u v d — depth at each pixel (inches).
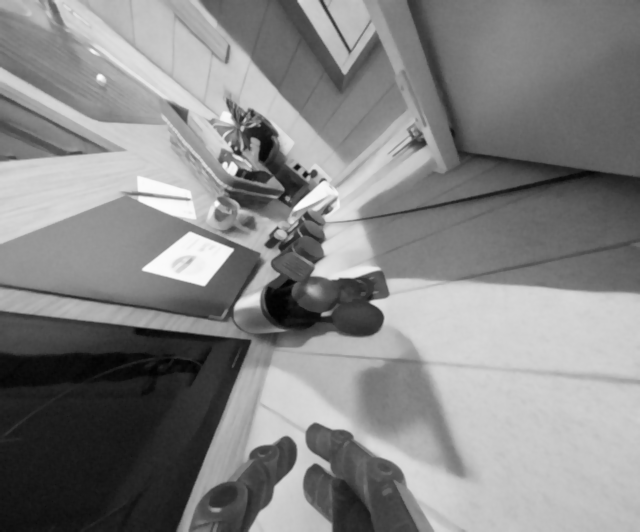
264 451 3.52
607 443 3.17
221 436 9.42
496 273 6.01
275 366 12.72
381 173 20.71
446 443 4.56
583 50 3.70
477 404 4.57
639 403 3.17
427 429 4.98
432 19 6.12
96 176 12.48
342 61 15.33
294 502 6.41
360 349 8.21
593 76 3.84
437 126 9.28
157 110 21.73
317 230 19.93
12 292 7.53
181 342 10.39
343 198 26.53
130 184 13.87
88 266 9.15
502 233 6.64
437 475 4.36
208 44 20.27
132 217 11.61
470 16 5.06
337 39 14.28
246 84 23.51
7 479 5.52
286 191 28.54
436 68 7.55
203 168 18.23
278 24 19.01
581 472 3.18
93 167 12.69
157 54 21.67
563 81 4.32
